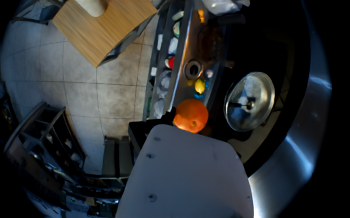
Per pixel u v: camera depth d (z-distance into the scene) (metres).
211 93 0.585
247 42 0.498
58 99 1.015
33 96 0.723
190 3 0.359
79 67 1.019
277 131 0.307
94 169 1.886
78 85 1.100
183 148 0.066
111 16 0.331
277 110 0.329
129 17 0.363
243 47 0.542
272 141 0.324
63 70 0.922
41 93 0.817
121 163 1.131
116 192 1.847
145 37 1.182
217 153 0.065
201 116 0.135
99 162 1.817
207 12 0.390
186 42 0.434
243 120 0.501
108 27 0.351
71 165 1.009
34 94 0.730
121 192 1.912
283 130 0.262
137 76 1.367
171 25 0.801
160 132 0.082
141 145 0.078
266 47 0.393
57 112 0.950
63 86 0.998
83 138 1.430
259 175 0.150
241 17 0.231
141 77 1.392
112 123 1.523
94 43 0.357
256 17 0.359
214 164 0.052
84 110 1.264
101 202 1.357
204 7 0.373
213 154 0.063
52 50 0.723
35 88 0.720
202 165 0.050
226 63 0.520
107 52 0.399
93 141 1.531
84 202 1.050
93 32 0.333
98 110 1.352
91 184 1.661
